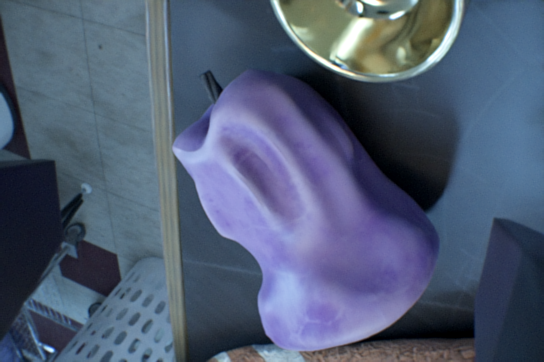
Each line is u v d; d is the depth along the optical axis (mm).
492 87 273
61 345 3038
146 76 1671
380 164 326
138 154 1881
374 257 279
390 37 242
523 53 257
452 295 364
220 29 313
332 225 278
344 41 245
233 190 279
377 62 239
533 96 267
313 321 279
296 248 281
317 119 280
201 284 459
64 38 1704
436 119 296
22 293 67
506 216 313
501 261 56
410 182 325
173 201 412
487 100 278
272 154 270
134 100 1745
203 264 443
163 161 391
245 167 271
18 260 66
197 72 337
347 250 280
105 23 1611
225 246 420
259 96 267
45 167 69
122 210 2091
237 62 322
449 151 304
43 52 1774
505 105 276
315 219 275
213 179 282
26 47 1790
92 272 2434
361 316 269
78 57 1729
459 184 313
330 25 246
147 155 1867
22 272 67
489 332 56
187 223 421
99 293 2518
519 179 296
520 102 271
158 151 388
